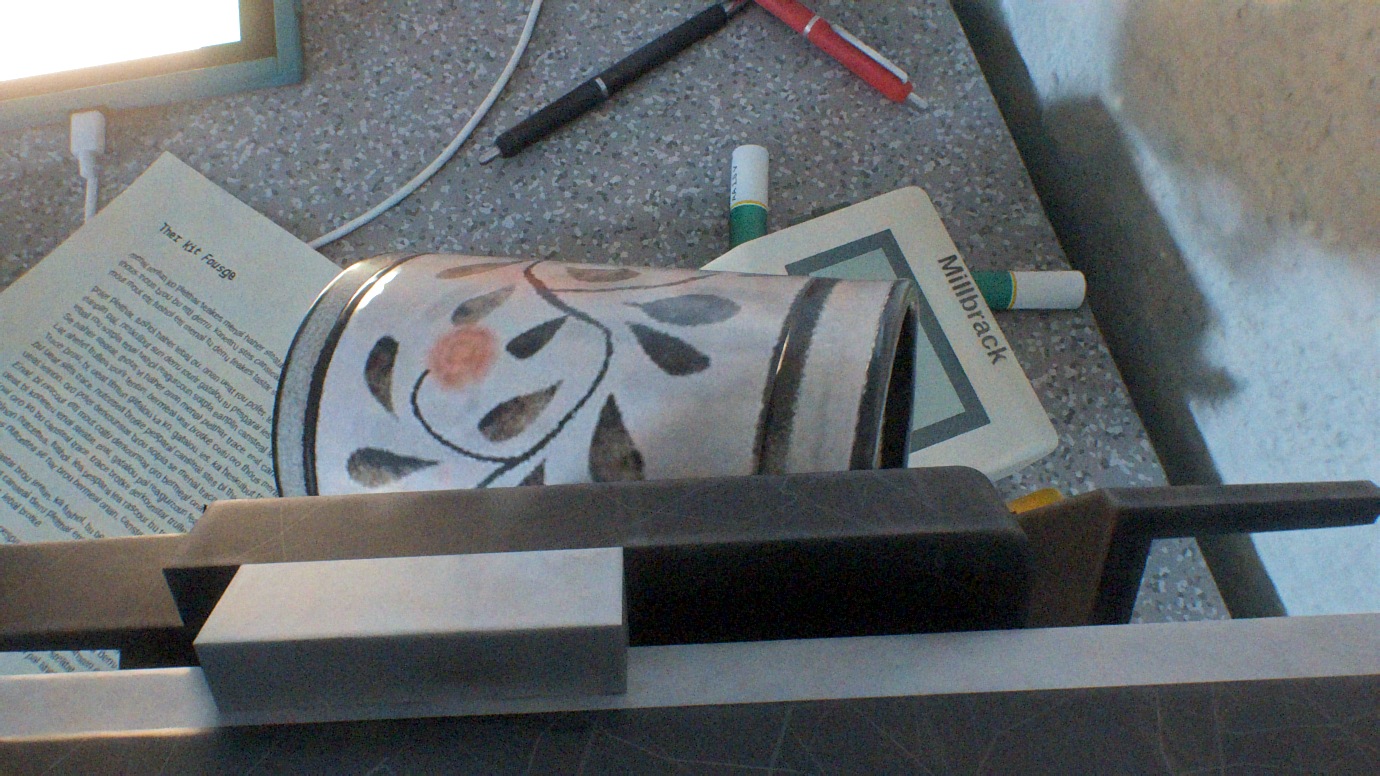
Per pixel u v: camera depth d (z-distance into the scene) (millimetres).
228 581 52
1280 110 254
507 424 145
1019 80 382
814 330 137
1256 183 269
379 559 51
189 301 336
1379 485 253
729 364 136
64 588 58
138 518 311
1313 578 286
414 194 353
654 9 379
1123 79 316
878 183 350
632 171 354
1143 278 333
